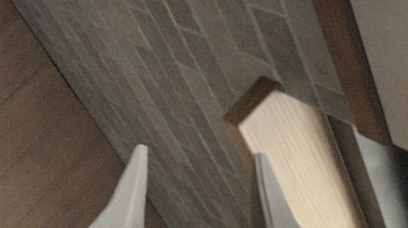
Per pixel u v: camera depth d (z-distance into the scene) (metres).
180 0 0.871
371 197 0.967
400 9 0.560
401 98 0.651
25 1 1.450
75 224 1.870
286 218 0.161
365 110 0.702
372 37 0.617
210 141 1.186
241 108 0.827
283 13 0.708
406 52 0.595
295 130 0.872
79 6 1.200
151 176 1.740
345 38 0.638
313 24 0.677
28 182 1.737
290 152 0.881
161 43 1.029
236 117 0.821
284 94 0.836
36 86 1.655
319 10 0.638
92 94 1.591
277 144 0.861
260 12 0.742
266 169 0.178
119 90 1.391
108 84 1.422
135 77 1.248
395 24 0.579
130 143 1.655
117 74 1.325
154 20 0.990
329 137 0.917
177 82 1.097
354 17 0.615
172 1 0.892
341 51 0.659
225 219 1.488
